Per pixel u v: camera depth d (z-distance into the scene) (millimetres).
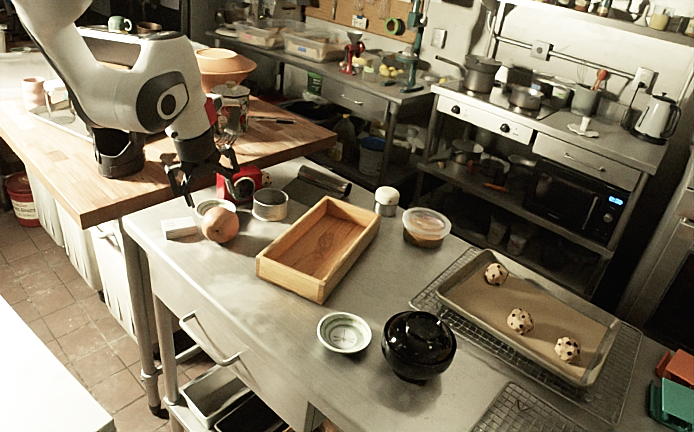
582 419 706
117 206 1069
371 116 2645
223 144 1426
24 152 1215
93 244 1799
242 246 1004
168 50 702
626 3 2276
